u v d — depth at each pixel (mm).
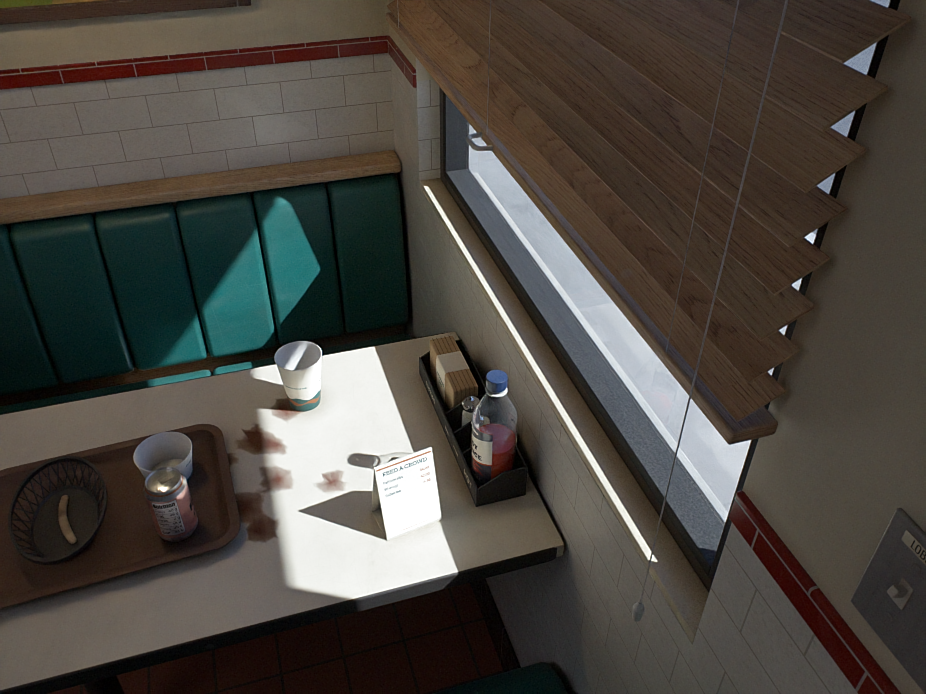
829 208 584
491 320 1534
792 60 585
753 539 781
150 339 2046
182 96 1869
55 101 1794
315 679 1941
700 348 753
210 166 1986
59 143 1849
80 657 1169
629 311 841
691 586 1014
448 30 1355
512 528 1357
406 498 1322
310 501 1402
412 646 2011
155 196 1898
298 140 2013
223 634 1201
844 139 565
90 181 1920
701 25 667
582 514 1248
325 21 1865
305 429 1543
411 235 2100
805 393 678
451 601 2113
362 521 1368
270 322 2128
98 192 1897
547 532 1351
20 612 1227
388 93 2011
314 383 1544
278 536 1342
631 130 817
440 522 1367
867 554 641
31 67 1737
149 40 1778
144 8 1718
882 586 624
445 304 1873
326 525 1361
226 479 1412
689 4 696
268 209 1977
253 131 1966
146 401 1604
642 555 1059
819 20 537
